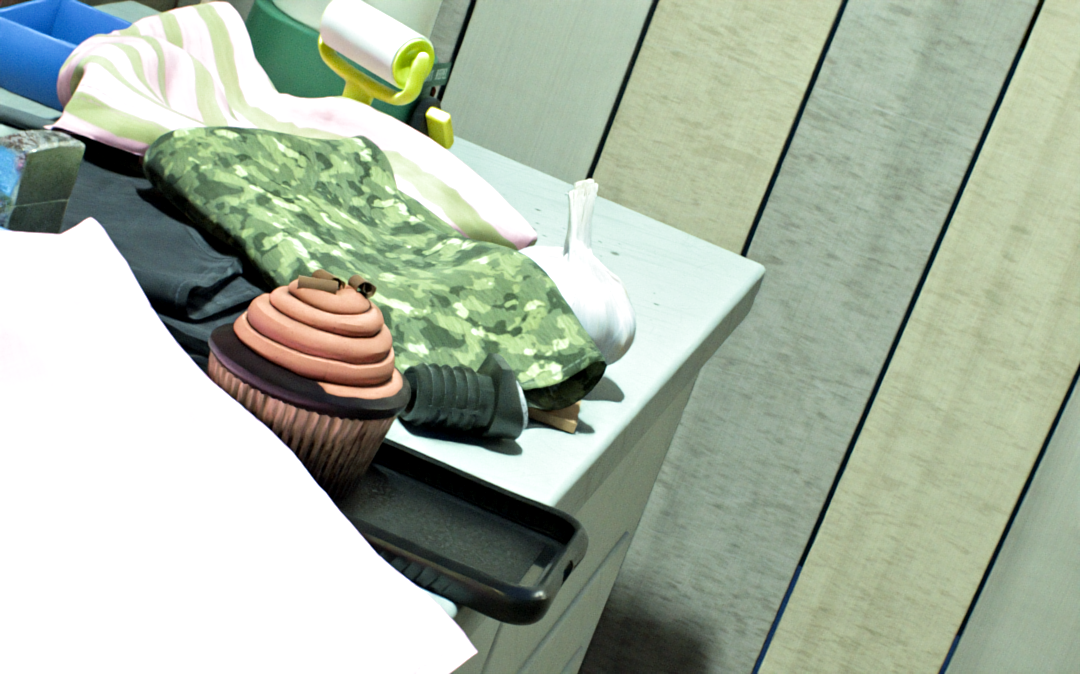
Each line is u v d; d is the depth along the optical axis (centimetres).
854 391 135.1
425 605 66.4
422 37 102.4
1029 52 128.6
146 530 64.7
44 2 108.6
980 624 136.0
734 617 139.9
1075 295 130.7
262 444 69.8
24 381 68.0
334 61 105.5
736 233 134.9
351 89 104.5
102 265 72.6
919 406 134.3
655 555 140.3
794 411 136.3
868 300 133.8
